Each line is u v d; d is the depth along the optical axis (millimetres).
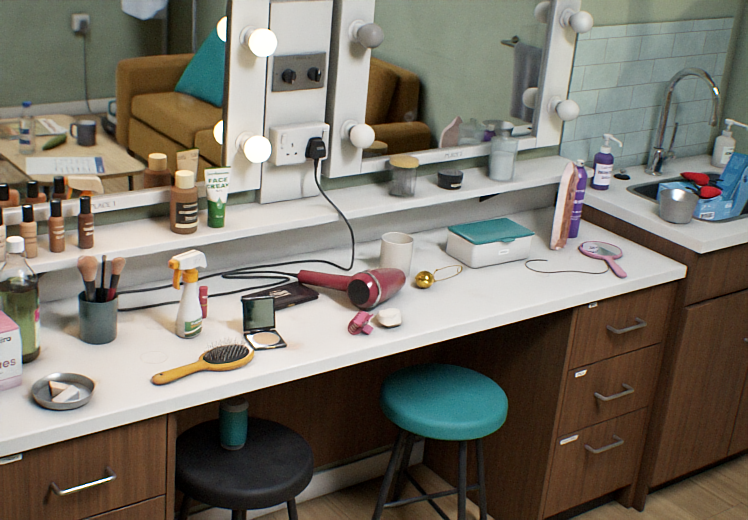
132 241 2459
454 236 2910
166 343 2365
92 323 2314
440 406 2838
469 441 3251
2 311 2181
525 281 2825
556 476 3043
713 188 3221
